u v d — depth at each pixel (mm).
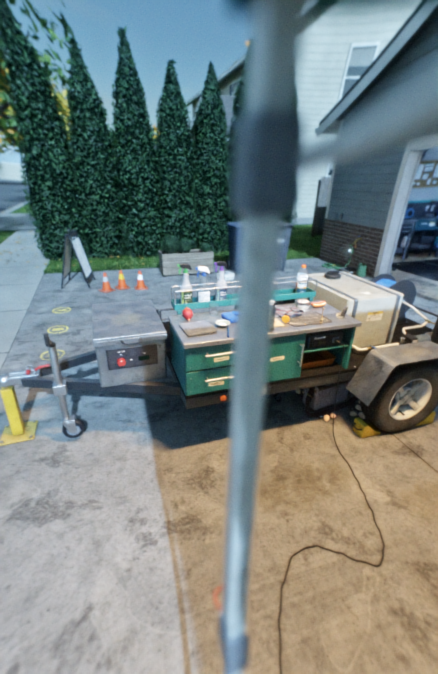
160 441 2535
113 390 2364
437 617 1670
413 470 2336
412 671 1535
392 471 2321
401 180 5932
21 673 1508
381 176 6338
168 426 2684
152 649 1501
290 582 1695
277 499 2101
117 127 7152
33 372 2434
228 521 531
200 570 1730
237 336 397
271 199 313
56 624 1585
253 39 289
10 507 2049
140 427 2671
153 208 7816
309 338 2330
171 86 7201
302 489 2171
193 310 4999
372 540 1895
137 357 2270
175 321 2298
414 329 3173
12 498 2101
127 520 1964
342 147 249
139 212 7589
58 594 1665
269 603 1621
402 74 5939
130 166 7221
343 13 326
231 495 499
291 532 1913
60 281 6211
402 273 7029
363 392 2427
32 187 7140
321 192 10568
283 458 2402
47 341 2068
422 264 7730
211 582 1684
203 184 7996
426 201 8365
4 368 3452
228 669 631
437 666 1563
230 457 481
